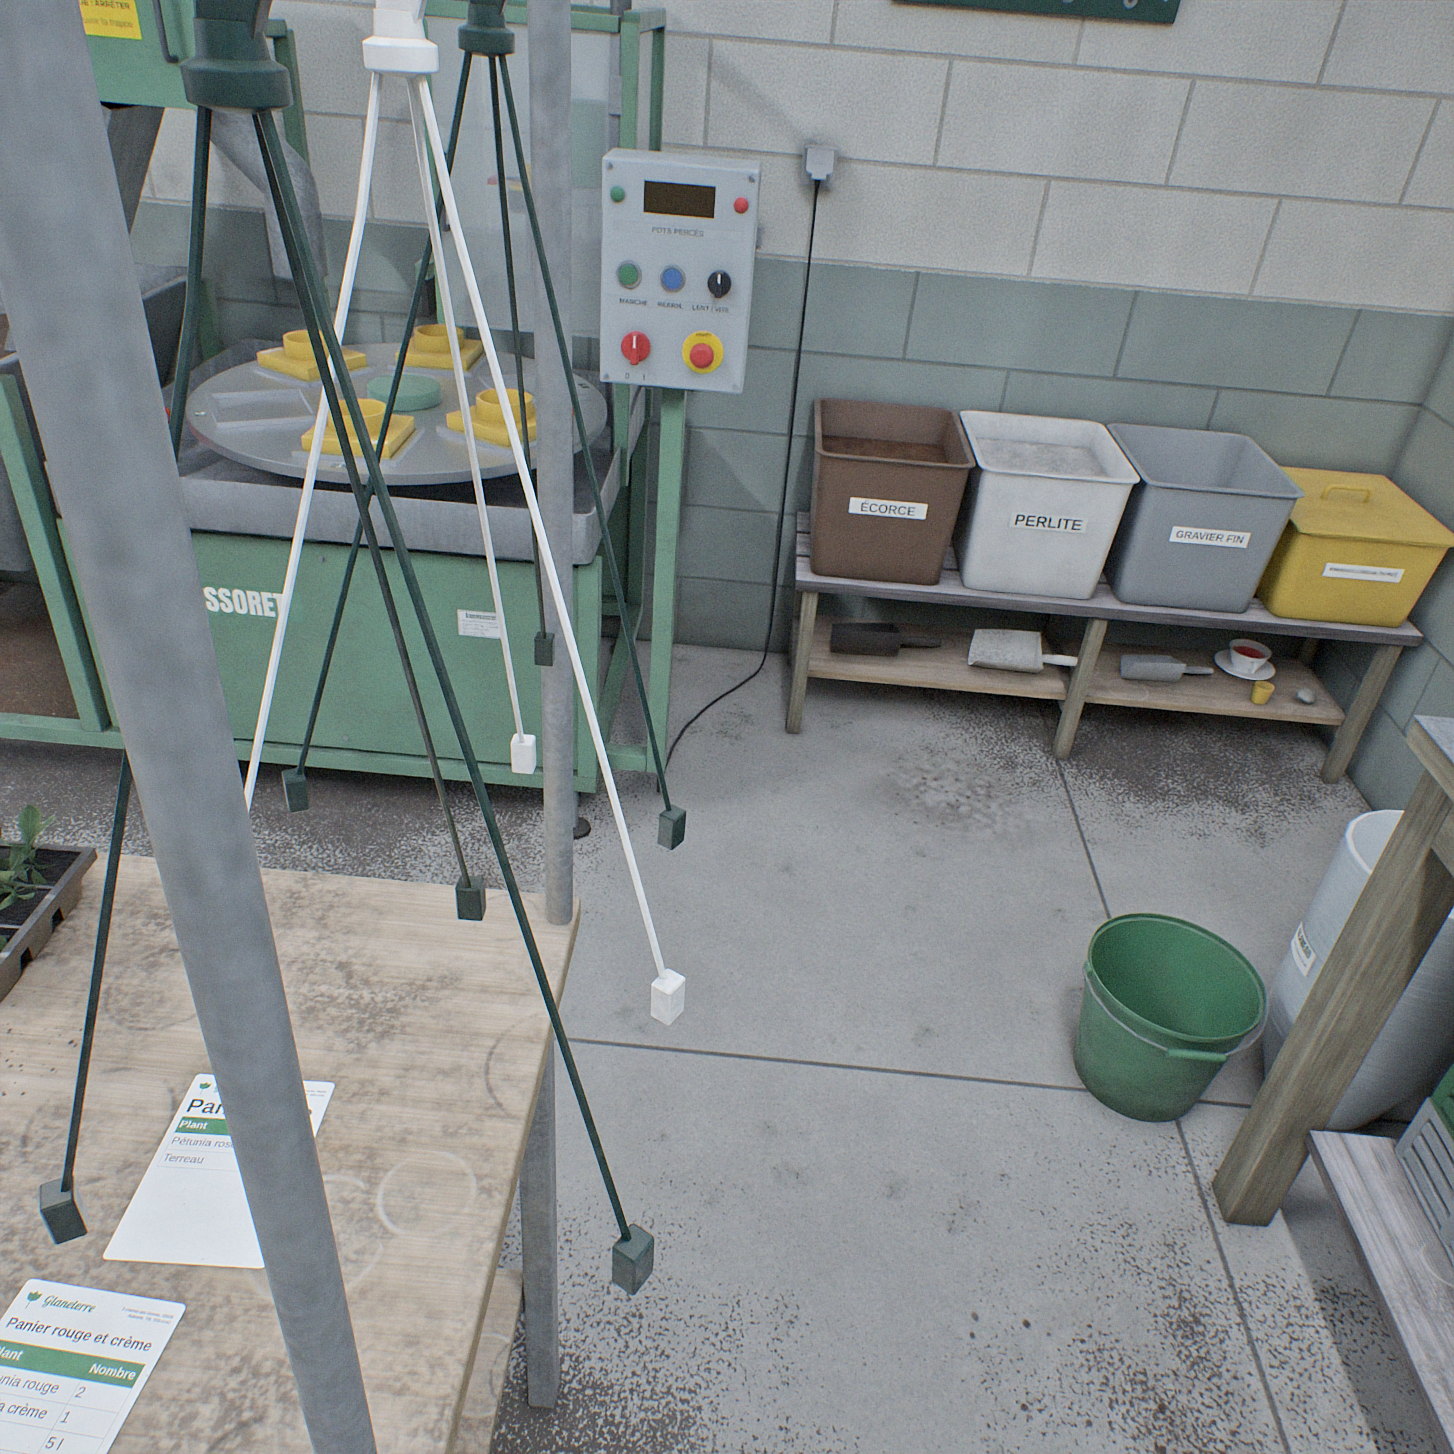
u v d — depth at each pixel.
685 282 1.783
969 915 2.325
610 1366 1.524
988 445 2.727
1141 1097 1.883
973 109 2.419
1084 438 2.762
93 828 2.358
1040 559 2.545
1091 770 2.803
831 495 2.486
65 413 0.231
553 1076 1.147
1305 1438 1.513
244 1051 0.340
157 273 2.637
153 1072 0.856
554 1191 1.247
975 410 2.773
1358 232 2.506
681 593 3.100
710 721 2.866
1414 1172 1.561
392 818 2.454
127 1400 0.664
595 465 2.481
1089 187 2.488
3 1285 0.716
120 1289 0.718
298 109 2.408
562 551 0.814
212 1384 0.675
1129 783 2.768
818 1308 1.611
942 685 2.783
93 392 0.230
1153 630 3.074
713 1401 1.496
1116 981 2.045
